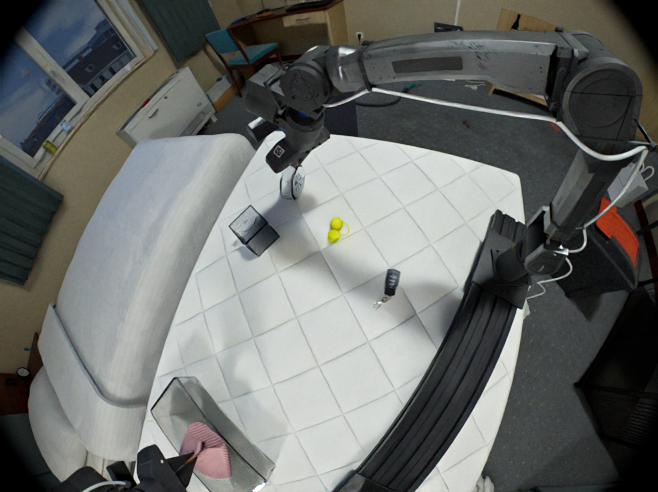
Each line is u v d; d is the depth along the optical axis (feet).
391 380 1.286
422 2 4.228
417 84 5.693
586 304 2.630
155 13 3.041
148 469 0.557
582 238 1.990
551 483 1.521
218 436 1.047
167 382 1.481
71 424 1.367
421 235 1.637
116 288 2.255
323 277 1.642
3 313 1.851
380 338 1.409
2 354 1.704
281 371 1.421
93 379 1.787
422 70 0.482
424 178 1.829
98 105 3.232
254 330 1.567
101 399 1.549
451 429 0.992
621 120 0.213
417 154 1.945
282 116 0.912
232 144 2.990
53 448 1.081
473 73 0.414
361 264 1.632
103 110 3.413
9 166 1.610
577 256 2.275
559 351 2.504
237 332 1.579
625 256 1.458
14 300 2.121
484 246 1.363
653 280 1.787
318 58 0.594
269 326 1.563
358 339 1.432
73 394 1.569
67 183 3.139
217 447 0.977
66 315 2.294
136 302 2.113
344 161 2.040
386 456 0.998
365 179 1.919
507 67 0.347
